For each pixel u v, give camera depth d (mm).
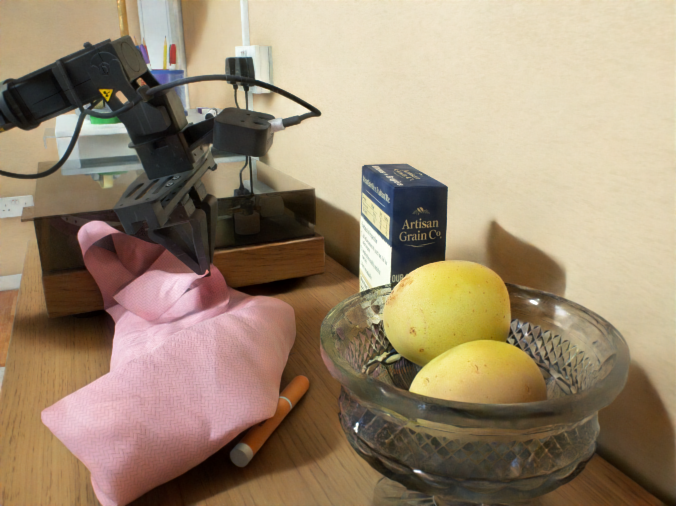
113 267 711
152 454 428
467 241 649
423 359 400
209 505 437
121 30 1573
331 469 473
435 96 668
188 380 462
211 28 1591
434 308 381
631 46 431
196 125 538
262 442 492
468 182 633
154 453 429
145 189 535
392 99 757
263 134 515
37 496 448
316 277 882
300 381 567
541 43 511
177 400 449
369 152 836
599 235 481
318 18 936
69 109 521
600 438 509
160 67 2864
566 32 484
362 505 435
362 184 554
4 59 2649
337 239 985
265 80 1170
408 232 471
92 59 497
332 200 982
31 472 474
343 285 850
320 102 973
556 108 505
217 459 487
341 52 876
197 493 449
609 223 470
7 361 649
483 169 606
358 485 455
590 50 464
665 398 444
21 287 858
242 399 466
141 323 632
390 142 777
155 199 497
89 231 676
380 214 497
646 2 415
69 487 457
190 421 444
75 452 421
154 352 478
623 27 435
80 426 422
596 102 466
